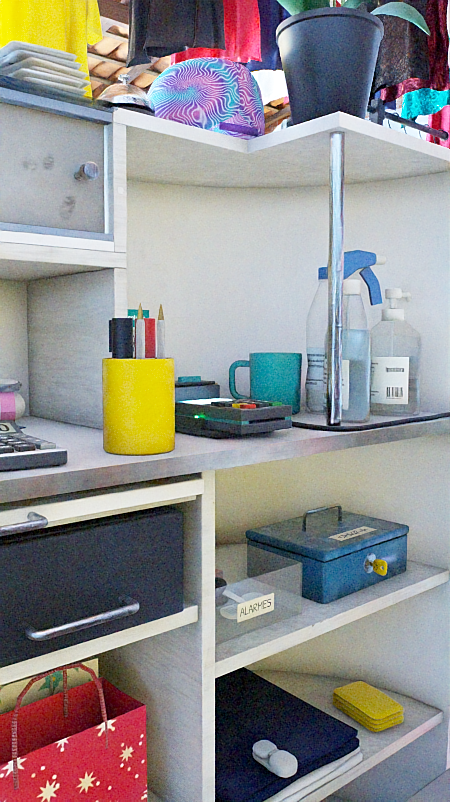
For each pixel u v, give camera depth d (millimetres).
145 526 662
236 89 895
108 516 667
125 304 817
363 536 977
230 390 1058
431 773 1092
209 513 719
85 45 2434
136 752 730
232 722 945
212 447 712
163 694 787
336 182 828
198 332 1147
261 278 1151
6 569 572
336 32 816
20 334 987
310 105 847
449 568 1050
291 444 755
